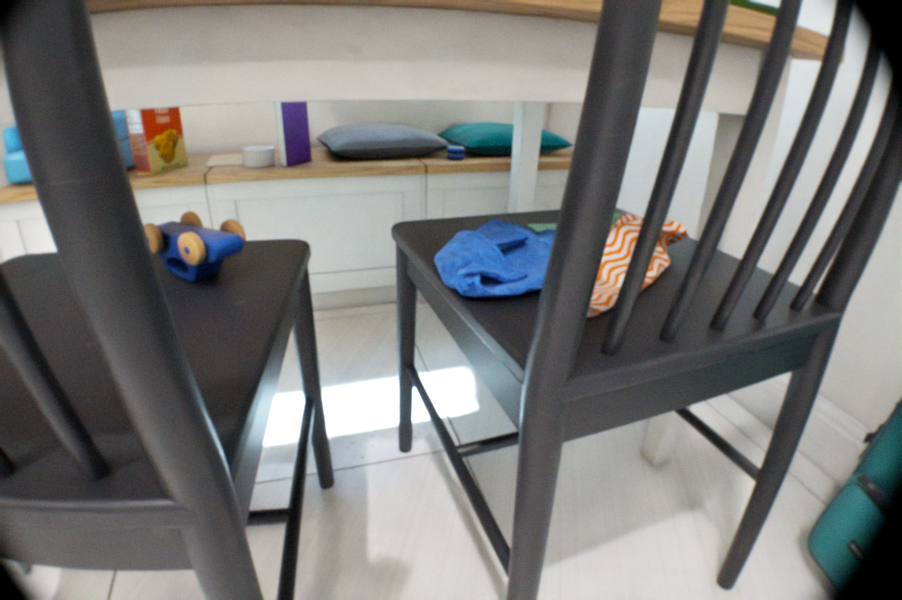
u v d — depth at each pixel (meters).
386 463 0.827
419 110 1.577
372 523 0.708
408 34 0.406
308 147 1.235
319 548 0.663
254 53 0.378
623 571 0.627
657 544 0.666
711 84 0.510
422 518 0.719
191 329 0.375
